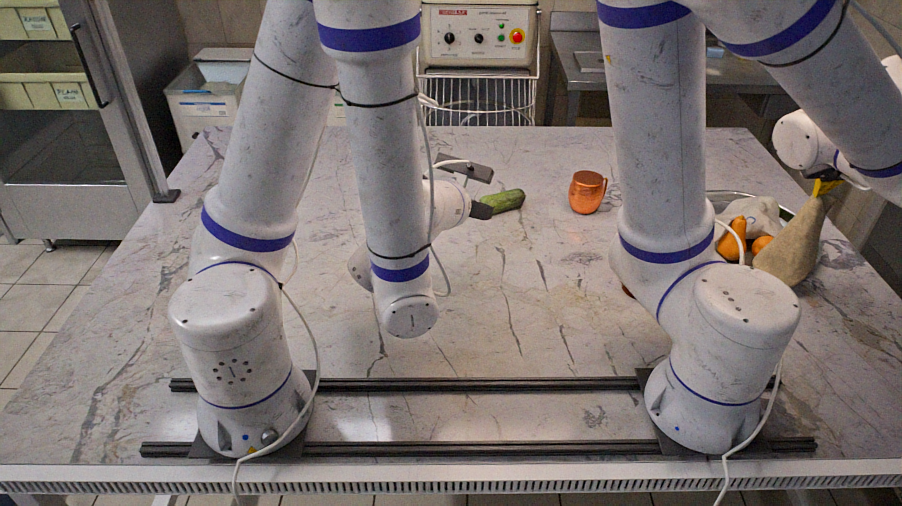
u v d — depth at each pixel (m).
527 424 1.065
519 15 2.197
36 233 2.681
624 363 1.182
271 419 0.963
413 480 0.979
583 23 2.776
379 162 0.800
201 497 1.864
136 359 1.178
